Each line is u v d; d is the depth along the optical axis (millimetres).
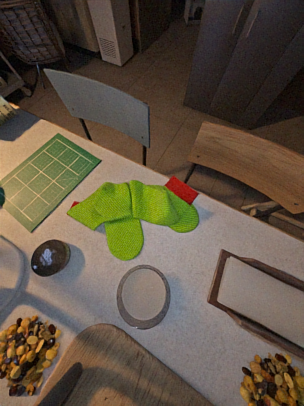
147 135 483
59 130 414
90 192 342
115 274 278
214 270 279
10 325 250
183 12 2289
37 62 1406
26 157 380
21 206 327
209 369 228
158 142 1331
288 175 373
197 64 1137
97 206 308
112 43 1561
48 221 317
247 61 982
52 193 338
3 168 368
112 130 1388
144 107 390
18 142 399
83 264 285
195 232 306
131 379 216
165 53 1867
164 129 1389
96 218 307
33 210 323
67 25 1608
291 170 358
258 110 1190
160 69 1741
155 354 235
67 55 1864
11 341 228
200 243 298
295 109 1478
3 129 417
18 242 301
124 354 226
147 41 1852
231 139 375
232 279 259
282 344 201
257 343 239
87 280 274
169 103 1522
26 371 222
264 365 222
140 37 1714
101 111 524
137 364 222
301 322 236
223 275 266
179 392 210
